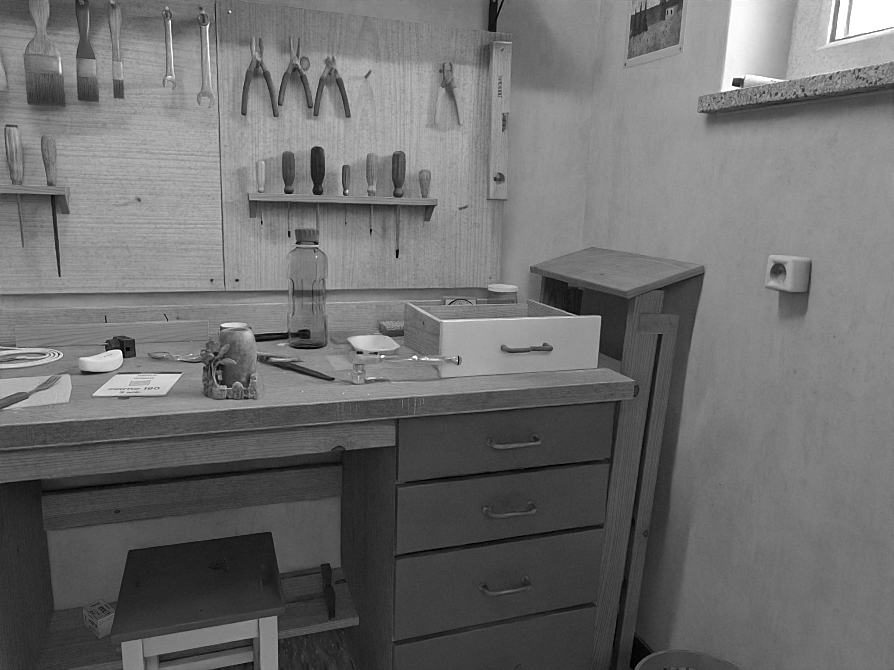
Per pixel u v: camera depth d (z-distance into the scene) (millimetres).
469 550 1354
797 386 1265
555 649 1483
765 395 1339
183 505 1696
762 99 1275
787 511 1298
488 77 1755
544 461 1371
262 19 1549
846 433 1170
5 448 1015
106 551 1701
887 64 1040
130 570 1360
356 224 1719
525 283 1942
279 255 1670
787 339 1283
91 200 1508
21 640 1390
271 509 1825
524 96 1824
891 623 1104
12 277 1487
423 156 1741
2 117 1421
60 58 1399
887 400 1097
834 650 1209
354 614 1692
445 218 1795
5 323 1502
